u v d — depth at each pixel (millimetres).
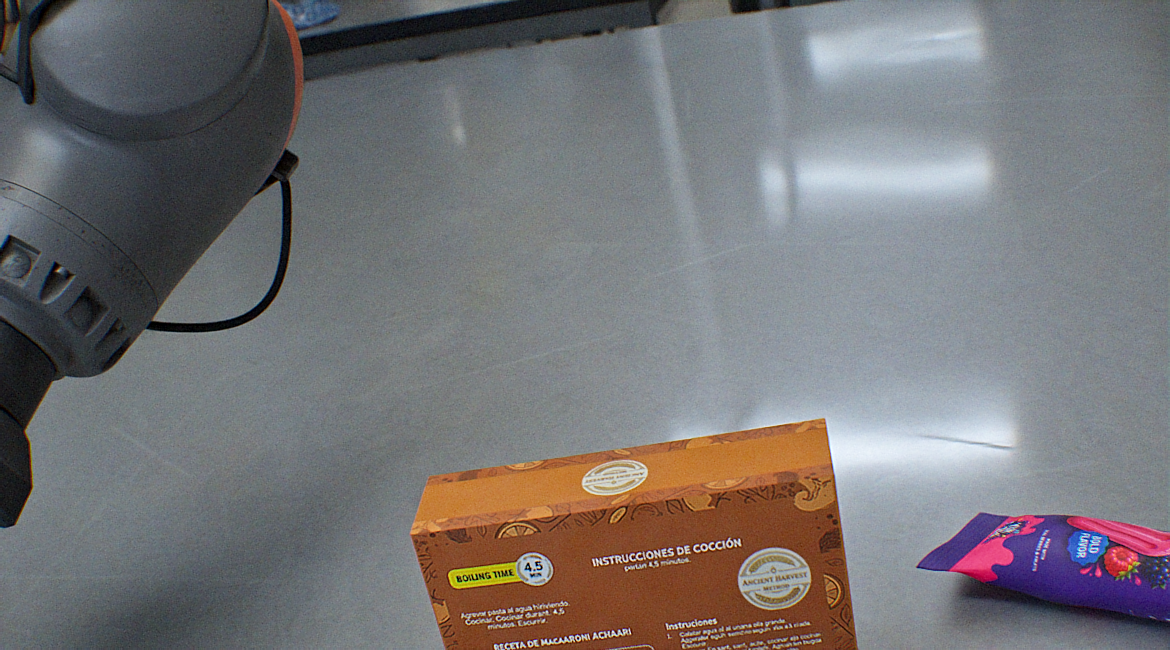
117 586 717
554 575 451
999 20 1408
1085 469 637
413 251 1104
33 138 560
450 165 1302
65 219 552
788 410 751
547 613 457
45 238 548
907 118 1166
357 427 837
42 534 787
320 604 667
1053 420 683
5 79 581
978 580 580
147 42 544
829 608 450
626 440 757
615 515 441
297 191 1331
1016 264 859
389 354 928
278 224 1246
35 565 754
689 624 455
